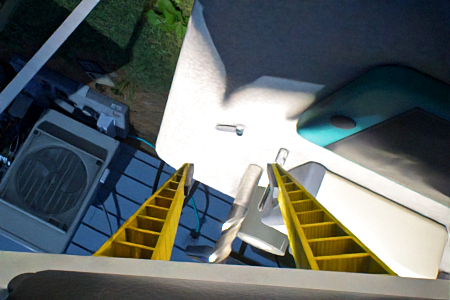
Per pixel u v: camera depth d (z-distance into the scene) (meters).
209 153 0.353
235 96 0.232
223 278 0.071
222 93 0.236
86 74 2.495
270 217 0.285
